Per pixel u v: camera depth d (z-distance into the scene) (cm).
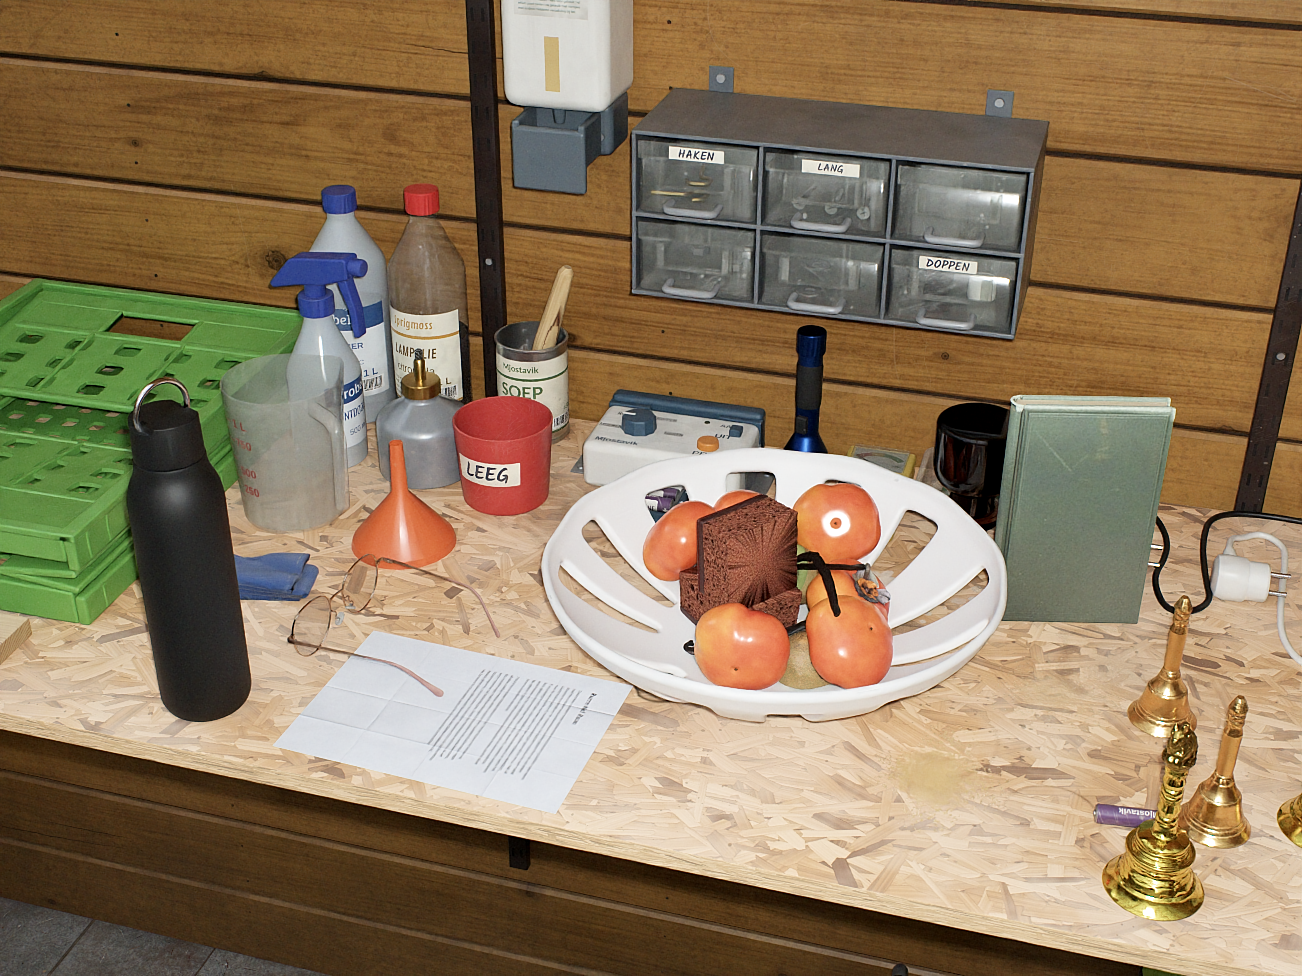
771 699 119.9
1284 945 111.6
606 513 146.2
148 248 185.1
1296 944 111.7
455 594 148.3
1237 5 141.1
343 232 168.0
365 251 169.0
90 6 172.6
